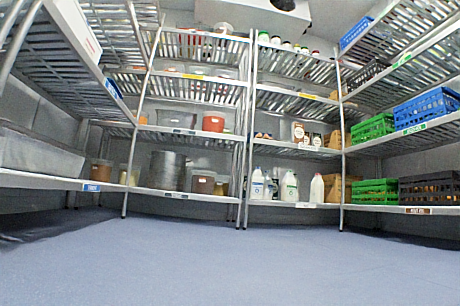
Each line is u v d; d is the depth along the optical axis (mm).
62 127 1223
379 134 1275
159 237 956
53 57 631
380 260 695
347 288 466
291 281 536
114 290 379
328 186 1836
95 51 781
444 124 823
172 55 2017
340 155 1793
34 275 335
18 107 799
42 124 1012
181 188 1597
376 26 1290
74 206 1314
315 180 1648
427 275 469
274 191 1885
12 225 604
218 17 1938
